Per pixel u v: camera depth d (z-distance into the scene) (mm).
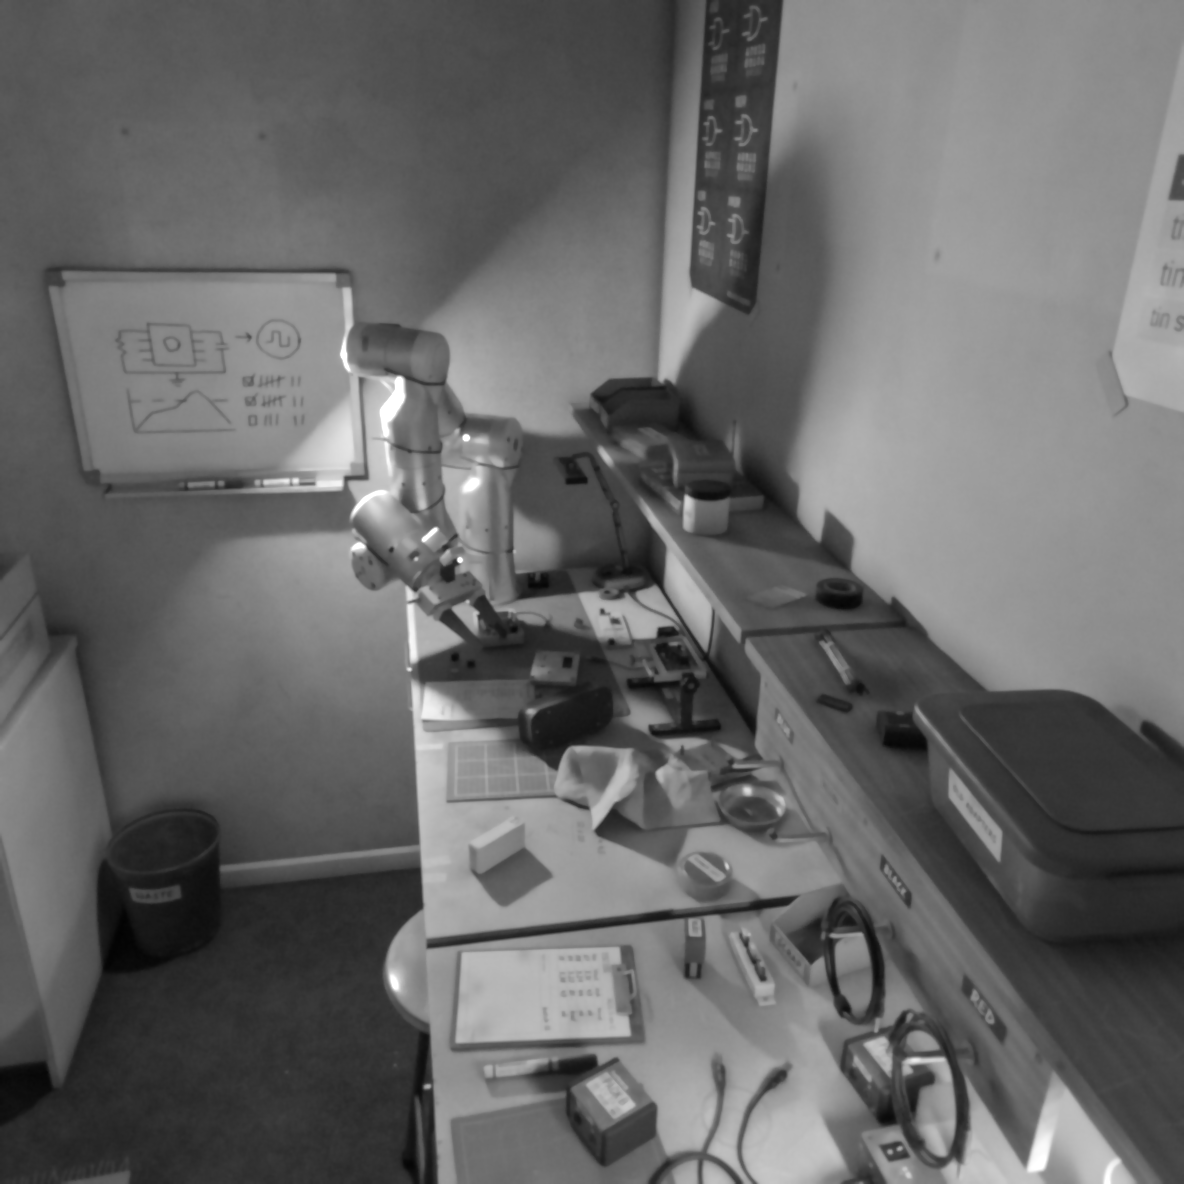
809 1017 1219
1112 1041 668
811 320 1514
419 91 2082
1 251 2055
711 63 1902
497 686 1954
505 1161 1036
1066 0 928
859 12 1318
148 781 2571
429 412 1877
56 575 2326
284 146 2075
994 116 1042
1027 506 1020
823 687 1105
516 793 1628
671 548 1533
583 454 2269
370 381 2288
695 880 1404
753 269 1741
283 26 1995
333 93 2055
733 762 1127
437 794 1626
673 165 2185
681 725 1810
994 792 761
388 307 2233
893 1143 1002
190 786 2598
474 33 2061
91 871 2401
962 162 1102
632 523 2545
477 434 2179
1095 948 746
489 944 1320
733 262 1839
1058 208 951
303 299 2183
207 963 2473
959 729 845
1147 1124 612
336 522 2400
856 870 962
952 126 1118
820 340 1486
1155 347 840
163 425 2230
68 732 2292
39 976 2052
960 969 787
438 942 1335
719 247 1912
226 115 2035
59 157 2010
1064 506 964
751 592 1346
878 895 919
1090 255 911
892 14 1235
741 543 1519
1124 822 726
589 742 1780
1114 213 880
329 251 2167
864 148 1322
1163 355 832
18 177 2011
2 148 1988
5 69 1940
